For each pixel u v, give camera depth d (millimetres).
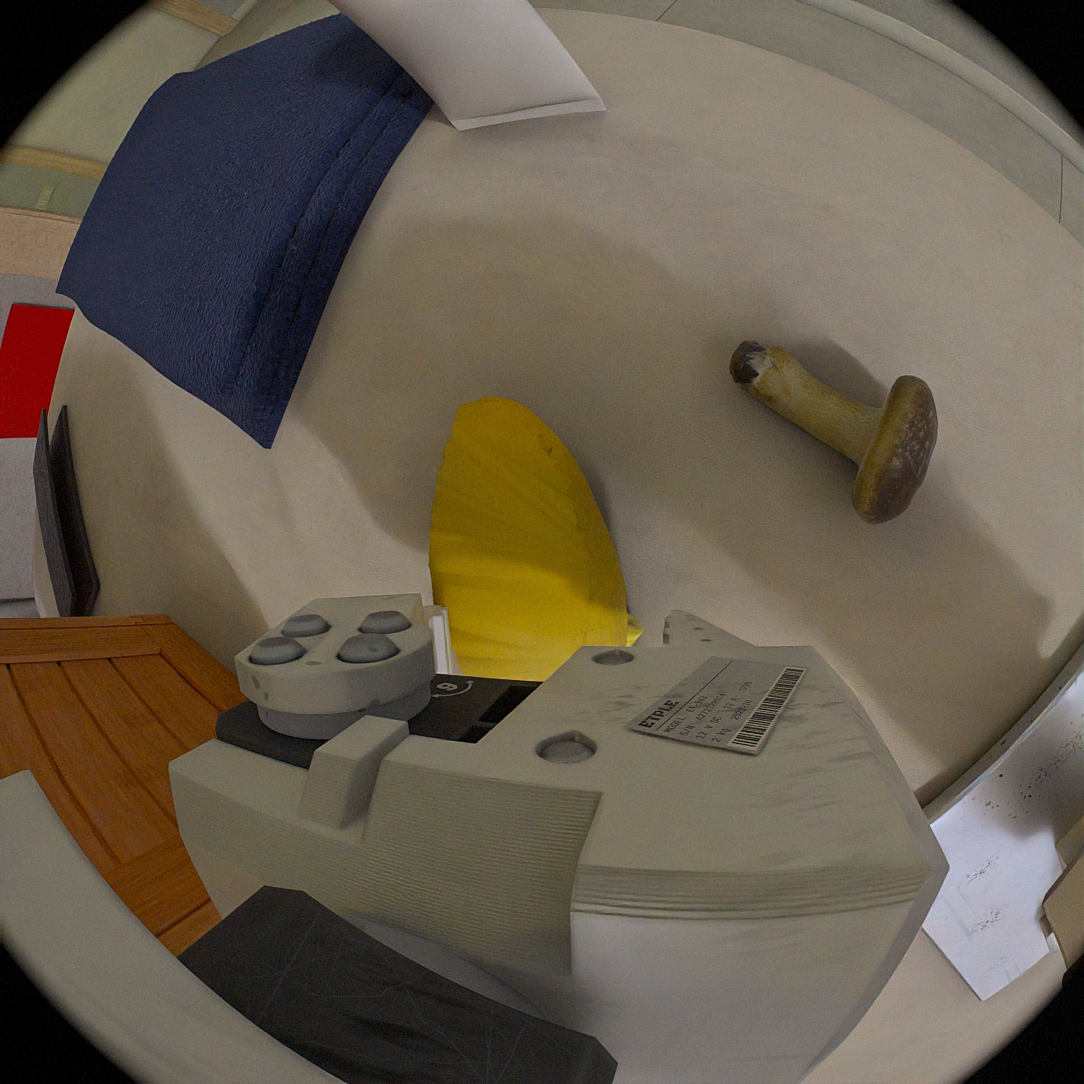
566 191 149
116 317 225
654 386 147
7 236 323
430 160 165
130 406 251
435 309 169
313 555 197
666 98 135
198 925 87
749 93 125
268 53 173
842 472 131
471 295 164
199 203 194
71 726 129
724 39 128
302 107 164
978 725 119
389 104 151
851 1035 133
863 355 125
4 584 644
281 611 208
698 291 140
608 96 141
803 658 50
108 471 269
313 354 189
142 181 227
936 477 121
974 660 120
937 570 123
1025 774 103
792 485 137
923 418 95
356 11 71
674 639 88
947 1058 105
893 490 102
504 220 157
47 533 294
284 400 193
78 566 293
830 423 116
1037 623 110
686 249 139
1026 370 105
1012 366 107
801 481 136
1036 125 356
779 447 137
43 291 477
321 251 173
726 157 131
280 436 199
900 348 121
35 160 779
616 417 152
